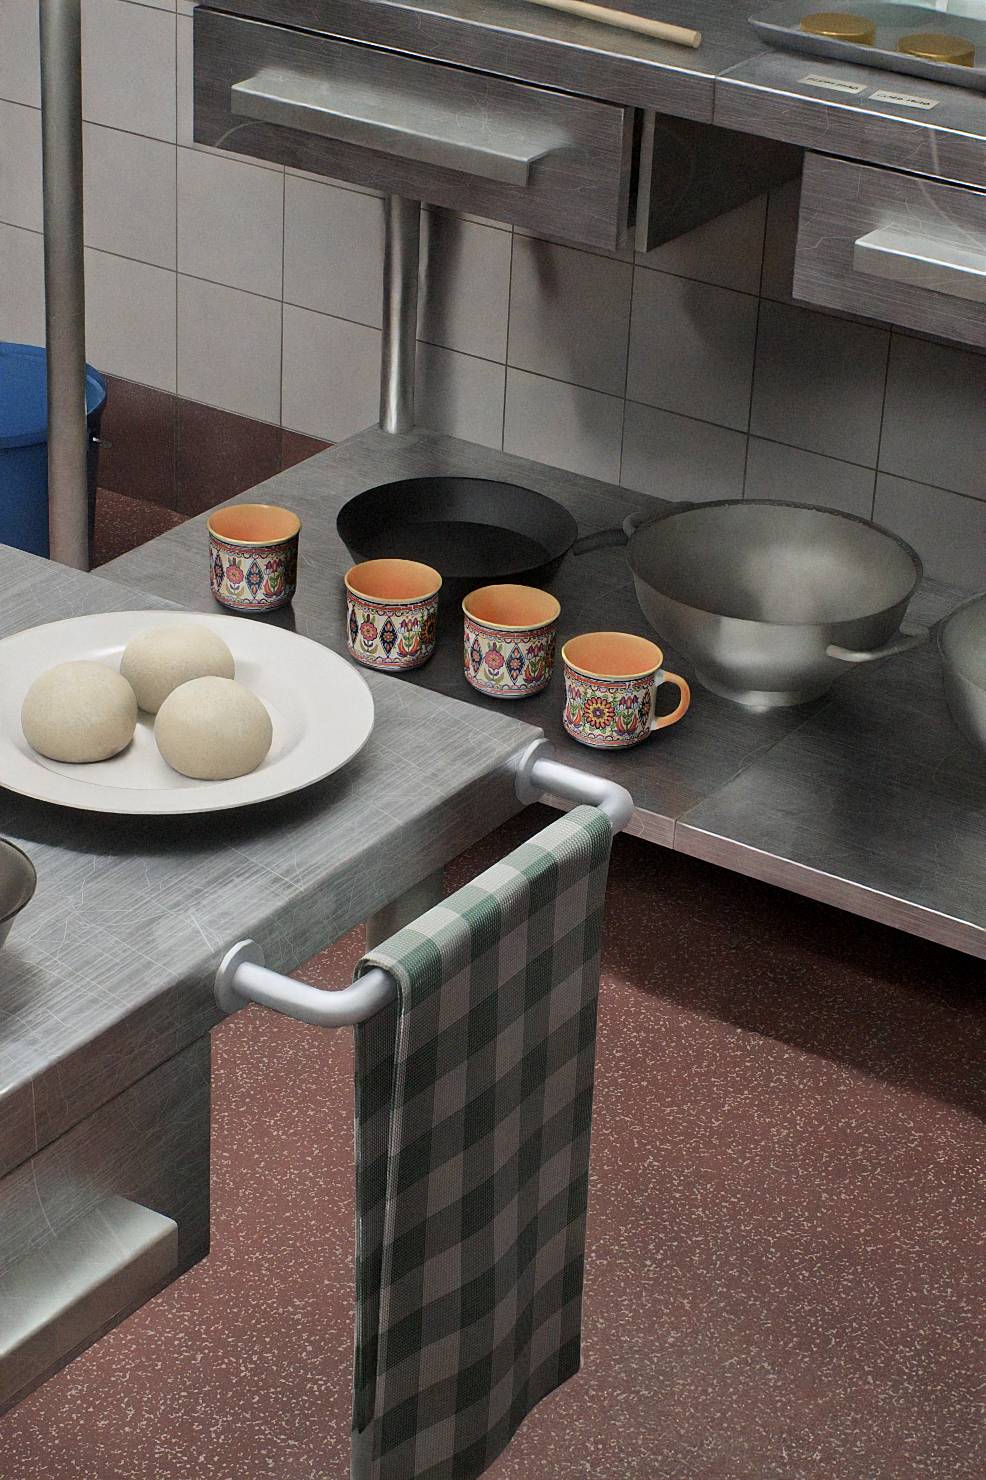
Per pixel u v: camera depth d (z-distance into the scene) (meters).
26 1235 1.420
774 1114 2.987
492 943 1.544
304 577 3.408
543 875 1.570
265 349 3.897
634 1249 2.803
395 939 1.501
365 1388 1.604
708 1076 3.036
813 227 2.663
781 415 3.538
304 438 3.914
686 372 3.585
